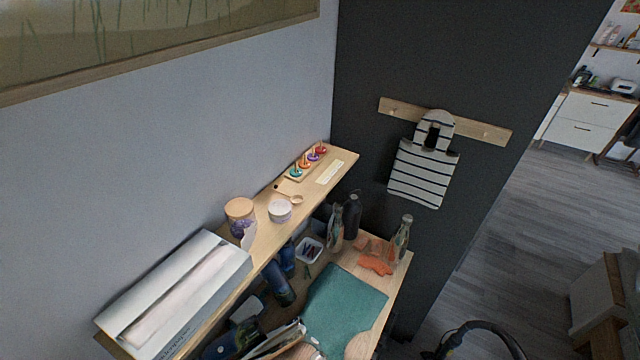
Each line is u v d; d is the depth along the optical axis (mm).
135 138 475
